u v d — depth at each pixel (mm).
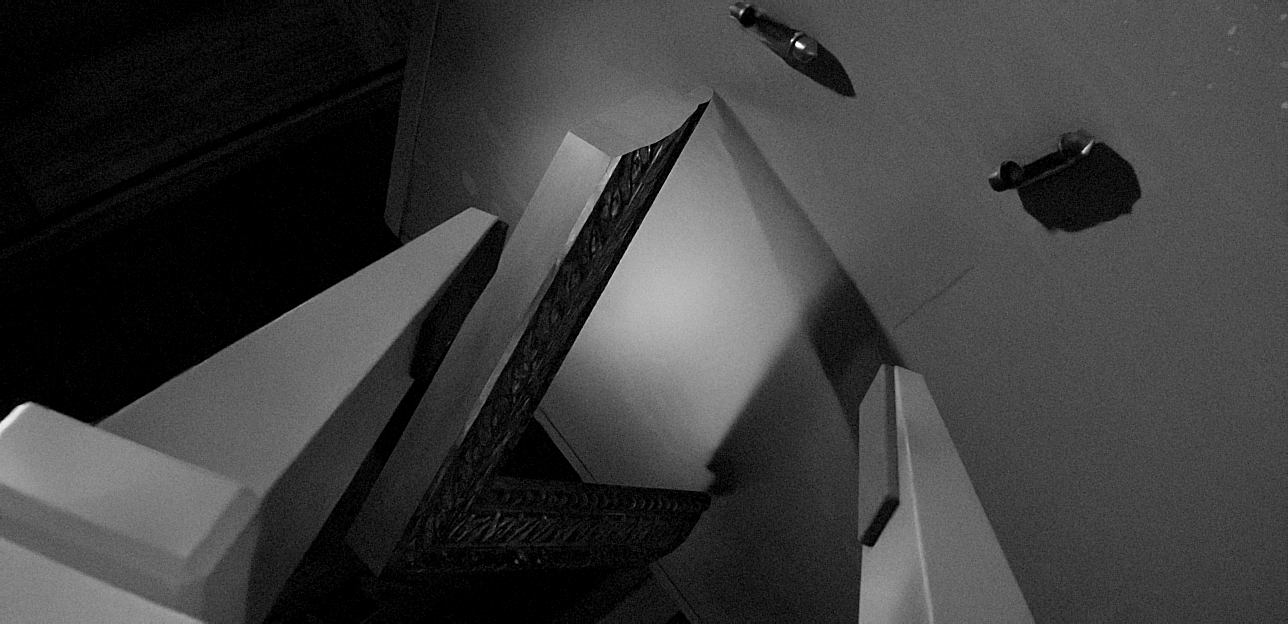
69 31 1516
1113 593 326
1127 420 289
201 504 86
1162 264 256
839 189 328
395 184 601
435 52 484
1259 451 261
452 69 480
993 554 126
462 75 476
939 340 328
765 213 362
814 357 382
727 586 536
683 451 498
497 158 491
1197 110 230
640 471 547
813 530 444
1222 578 290
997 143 275
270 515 98
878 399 157
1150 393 278
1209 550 289
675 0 342
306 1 1915
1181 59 227
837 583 451
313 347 116
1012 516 344
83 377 3697
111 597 72
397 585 5322
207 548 84
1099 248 268
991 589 119
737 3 313
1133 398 283
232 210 4139
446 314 137
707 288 412
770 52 321
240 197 4161
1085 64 245
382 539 345
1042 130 263
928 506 130
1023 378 310
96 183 1679
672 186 395
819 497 427
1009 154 274
